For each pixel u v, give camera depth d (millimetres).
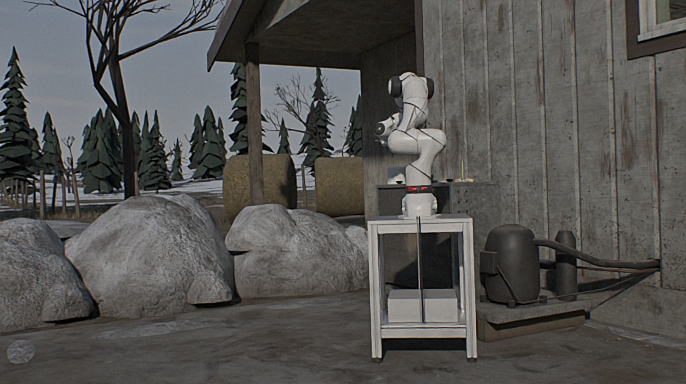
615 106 3095
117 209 4350
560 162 3422
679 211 2815
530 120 3610
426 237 3361
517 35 3679
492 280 3017
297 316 3603
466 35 4092
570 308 3013
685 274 2800
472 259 2560
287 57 8596
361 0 6293
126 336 3241
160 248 3950
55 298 3639
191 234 4211
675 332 2856
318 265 4426
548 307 2947
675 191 2828
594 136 3214
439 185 3218
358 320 3440
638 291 3020
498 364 2529
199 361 2726
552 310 2959
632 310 3053
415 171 2724
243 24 7639
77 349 3011
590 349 2703
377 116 8456
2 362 2821
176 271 3932
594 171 3222
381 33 7699
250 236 4500
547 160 3505
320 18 6915
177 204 4477
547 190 3518
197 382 2429
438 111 4392
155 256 3922
